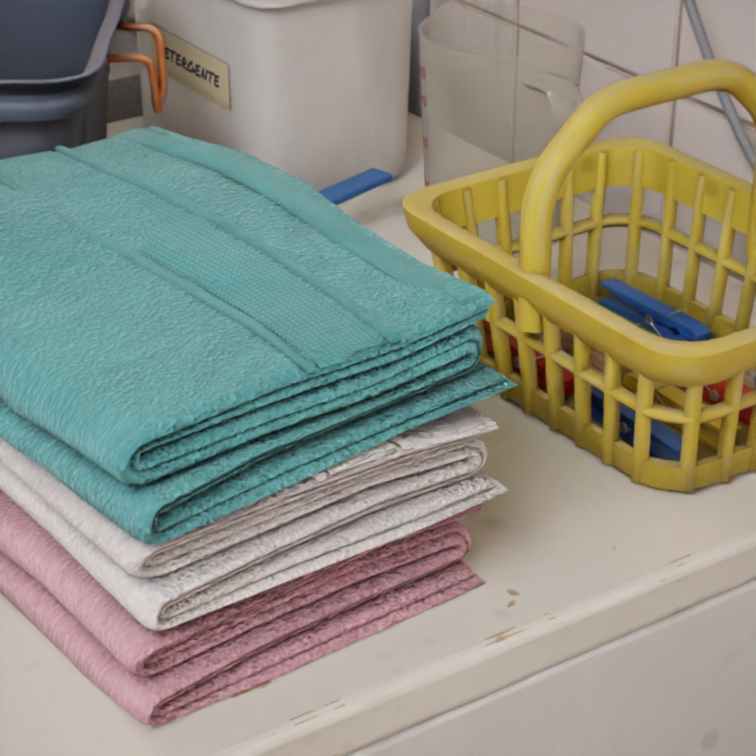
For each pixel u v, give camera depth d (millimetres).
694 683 885
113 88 1341
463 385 778
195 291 779
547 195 885
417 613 814
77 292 789
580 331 882
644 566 848
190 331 754
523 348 936
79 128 1030
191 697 756
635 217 1051
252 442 726
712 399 955
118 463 696
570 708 841
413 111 1379
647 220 1049
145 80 1239
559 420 937
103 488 714
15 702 763
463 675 793
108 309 776
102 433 708
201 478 711
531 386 947
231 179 860
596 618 827
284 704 763
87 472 722
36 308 781
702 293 1080
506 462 922
